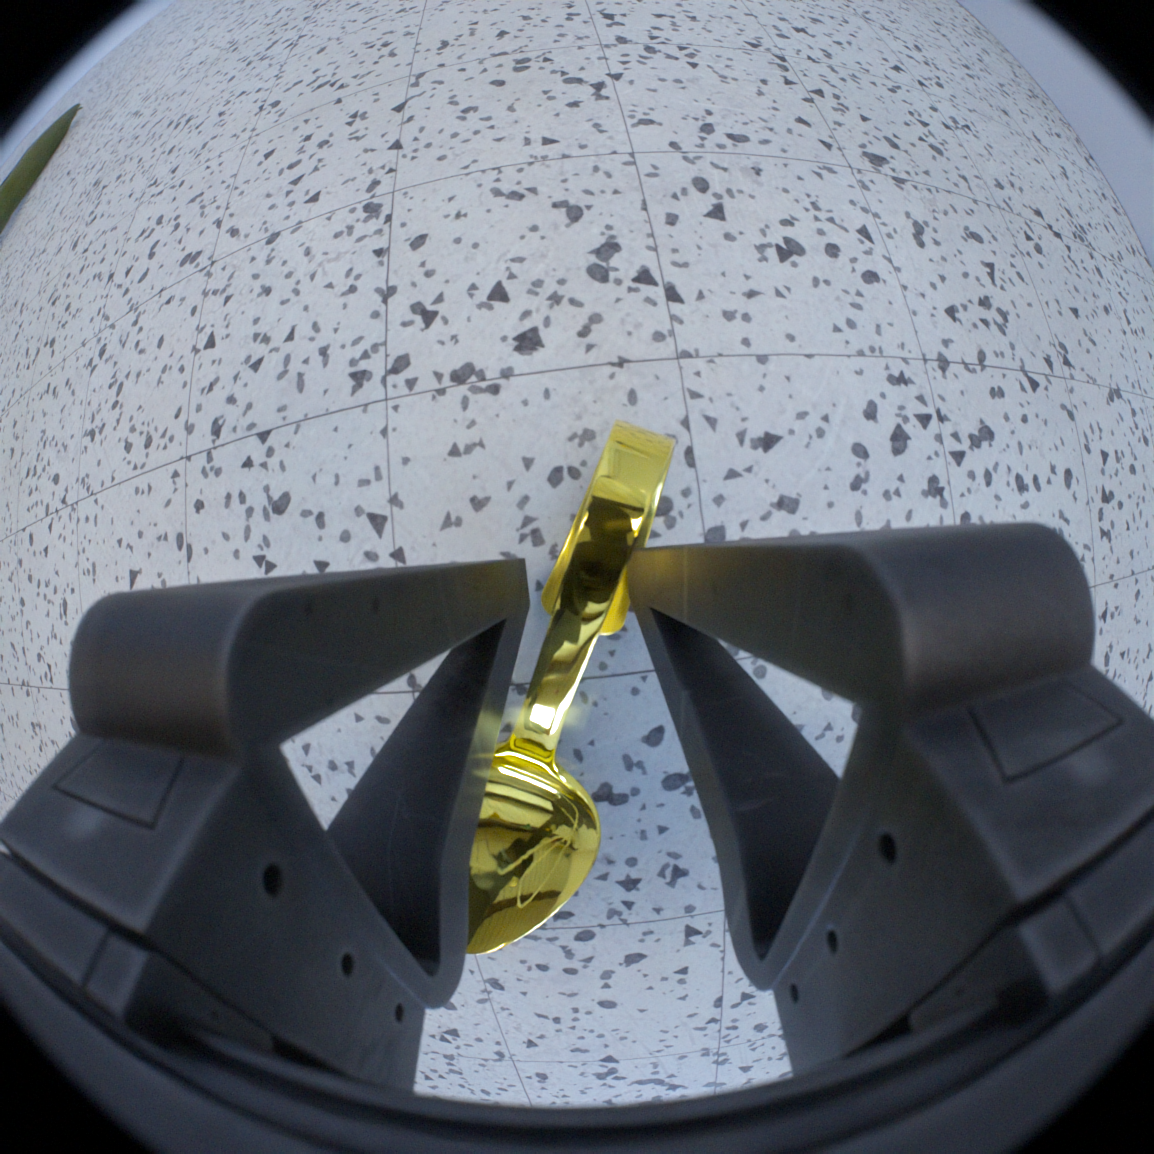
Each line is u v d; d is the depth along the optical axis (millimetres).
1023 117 95
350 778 108
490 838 105
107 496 111
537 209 105
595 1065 107
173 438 109
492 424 106
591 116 104
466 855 56
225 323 108
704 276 103
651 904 106
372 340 106
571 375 105
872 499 103
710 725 61
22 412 114
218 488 109
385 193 106
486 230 105
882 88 99
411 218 106
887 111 99
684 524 104
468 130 105
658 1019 106
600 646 105
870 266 102
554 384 105
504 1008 108
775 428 103
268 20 108
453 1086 109
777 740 58
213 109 109
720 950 105
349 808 53
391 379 106
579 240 104
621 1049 107
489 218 105
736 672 69
